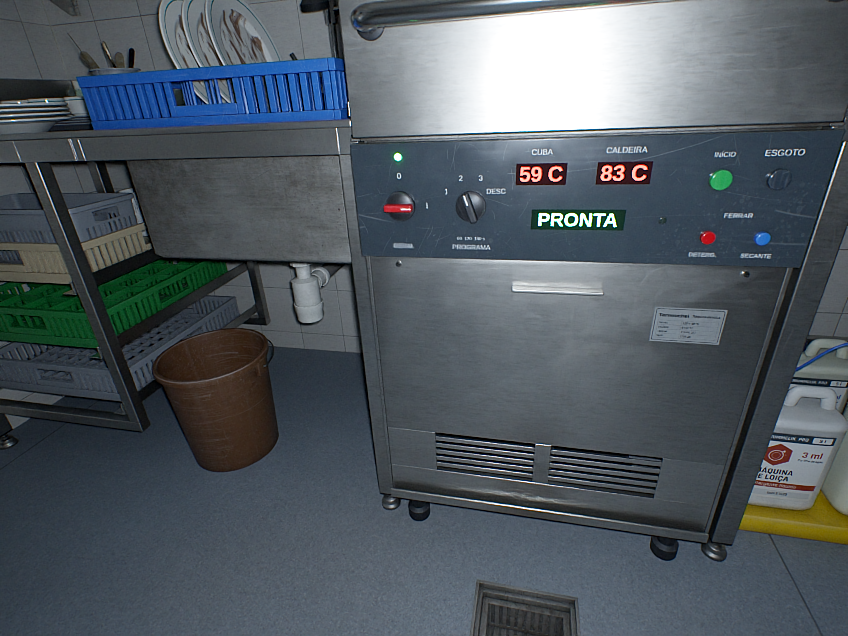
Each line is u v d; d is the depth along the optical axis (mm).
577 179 637
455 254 724
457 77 613
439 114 638
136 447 1360
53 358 1447
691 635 824
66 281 1093
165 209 927
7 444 1382
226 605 914
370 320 887
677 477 828
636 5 538
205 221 918
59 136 830
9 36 1397
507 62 593
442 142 656
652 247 654
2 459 1340
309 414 1465
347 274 1667
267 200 867
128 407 1172
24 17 1435
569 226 666
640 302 704
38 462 1321
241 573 975
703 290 676
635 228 648
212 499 1165
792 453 968
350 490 1170
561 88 592
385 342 842
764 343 693
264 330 1868
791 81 537
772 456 981
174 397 1142
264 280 1760
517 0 502
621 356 750
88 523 1114
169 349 1249
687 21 534
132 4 1423
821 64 524
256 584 951
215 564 998
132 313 1216
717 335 699
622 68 568
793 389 970
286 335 1853
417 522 1072
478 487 947
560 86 591
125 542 1060
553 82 591
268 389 1273
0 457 1348
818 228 651
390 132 664
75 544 1061
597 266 695
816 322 1379
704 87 558
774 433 958
